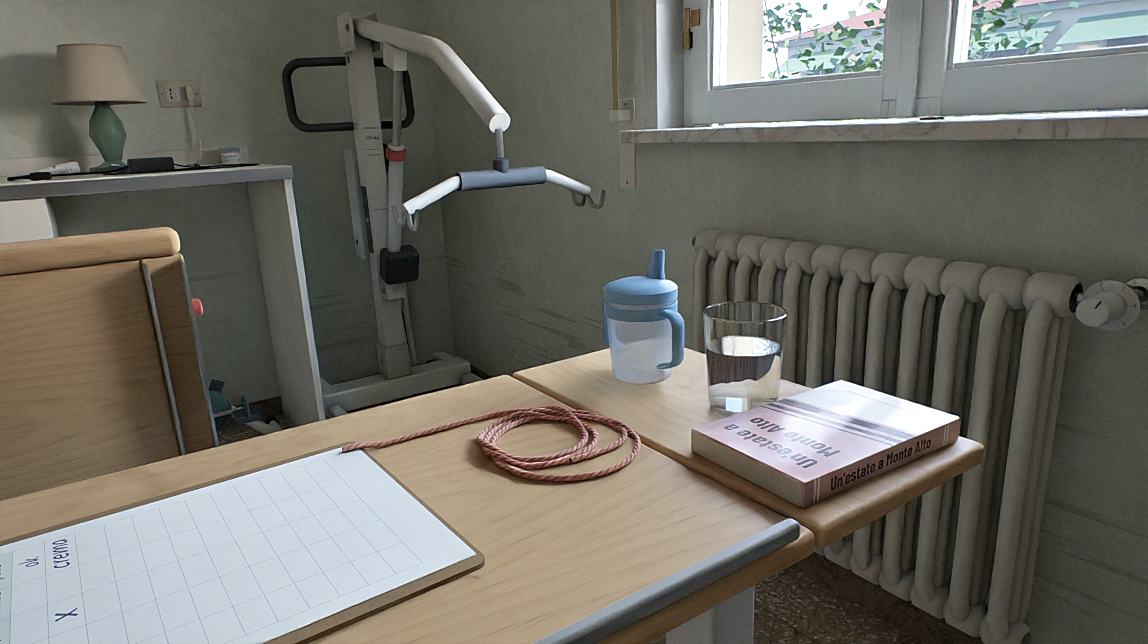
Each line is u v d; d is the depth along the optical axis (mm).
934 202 1210
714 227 1641
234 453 607
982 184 1140
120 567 444
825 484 489
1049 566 1165
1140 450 1029
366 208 2392
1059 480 1127
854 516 478
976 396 1075
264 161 2459
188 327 912
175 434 931
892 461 527
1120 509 1064
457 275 2846
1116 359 1033
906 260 1169
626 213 1895
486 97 1651
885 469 524
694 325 1558
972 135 1081
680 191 1711
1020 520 1068
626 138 1745
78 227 2204
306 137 2520
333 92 2540
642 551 443
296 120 2310
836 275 1274
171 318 899
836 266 1264
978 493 1110
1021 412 1025
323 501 513
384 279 2361
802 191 1425
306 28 2450
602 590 407
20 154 2092
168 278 889
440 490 529
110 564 447
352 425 654
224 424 2243
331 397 2405
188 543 467
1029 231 1097
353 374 2786
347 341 2747
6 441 831
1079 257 1048
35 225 1688
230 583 423
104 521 499
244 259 2485
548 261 2262
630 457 558
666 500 501
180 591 417
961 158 1160
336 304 2695
